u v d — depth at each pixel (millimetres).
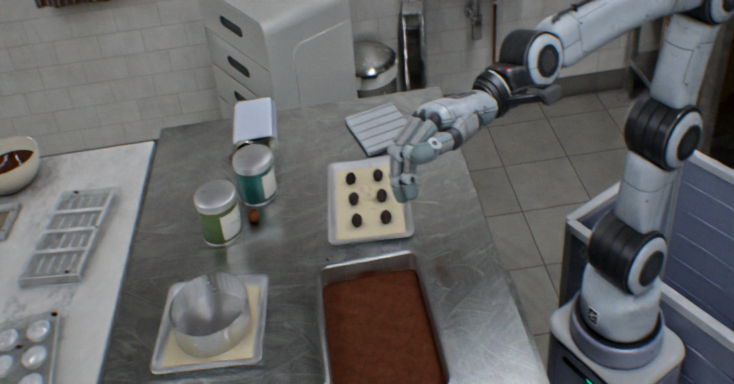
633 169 1403
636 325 1503
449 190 1614
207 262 1515
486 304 1346
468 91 1046
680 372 1672
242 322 1327
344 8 2623
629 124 1387
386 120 1838
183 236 1588
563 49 1087
